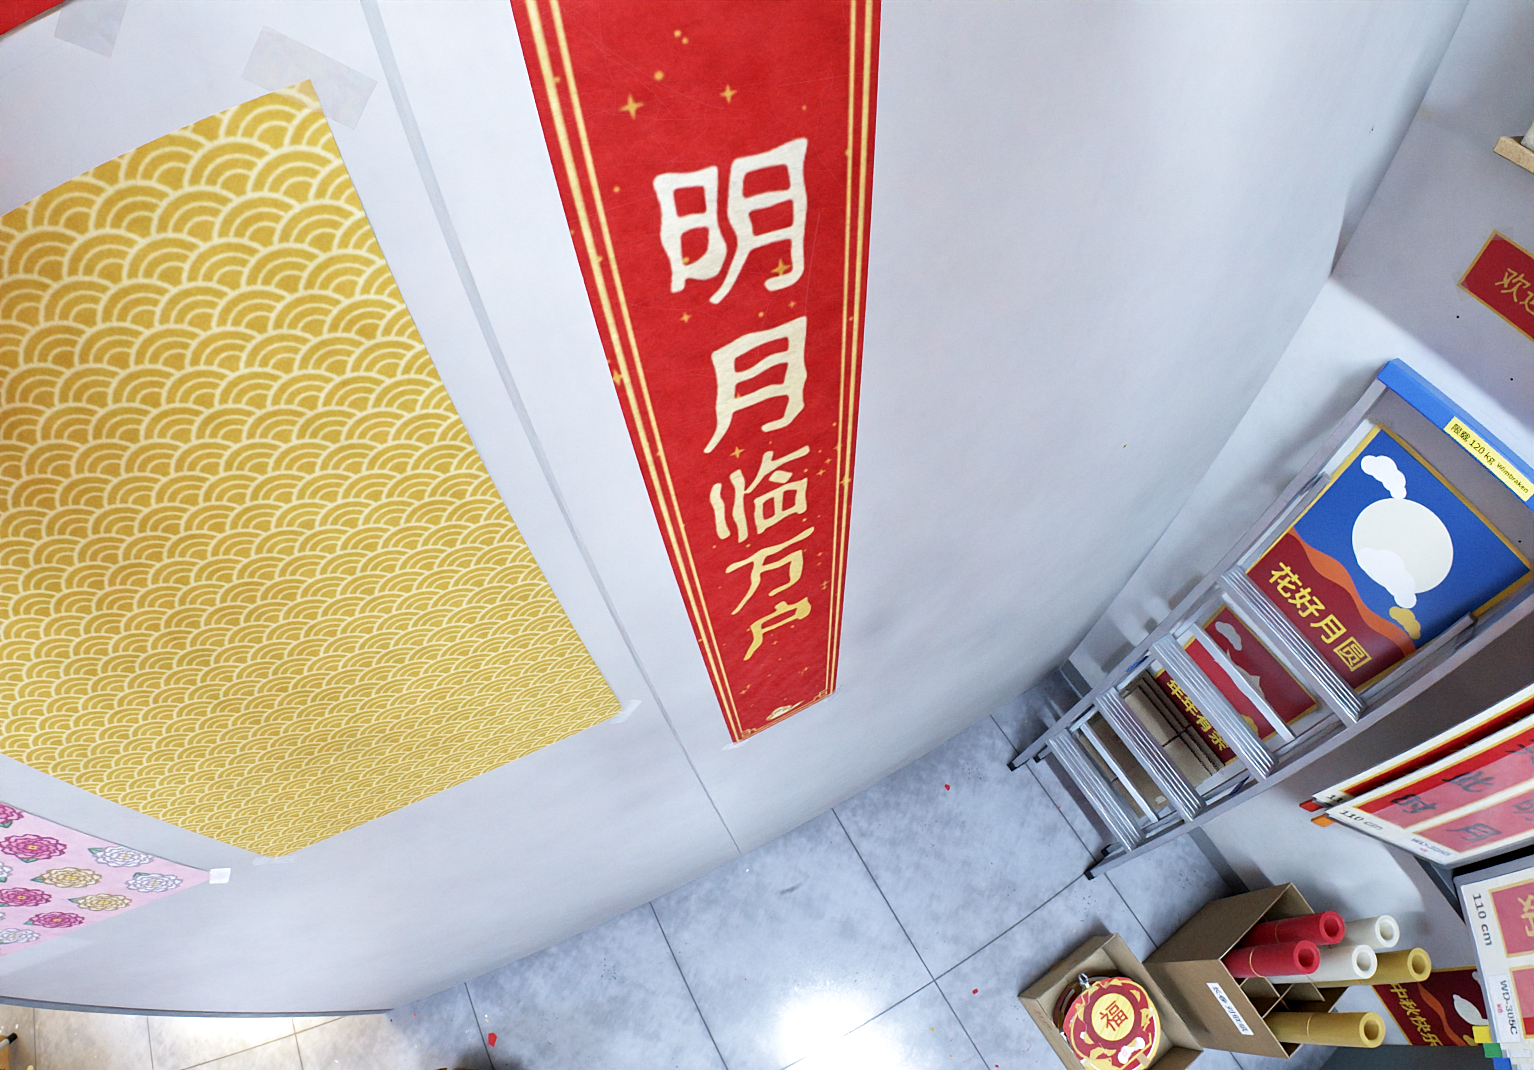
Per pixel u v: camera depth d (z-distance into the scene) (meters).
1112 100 0.380
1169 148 0.443
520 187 0.260
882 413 0.520
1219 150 0.474
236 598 0.324
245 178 0.194
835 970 1.503
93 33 0.130
